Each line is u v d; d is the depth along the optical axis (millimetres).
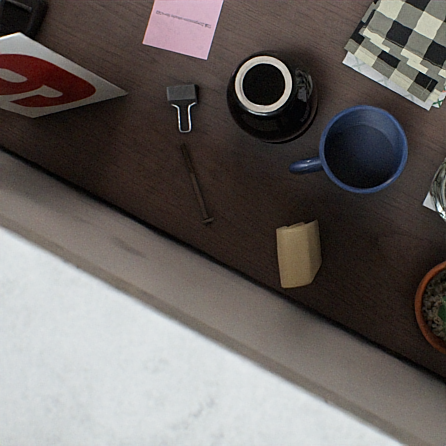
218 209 605
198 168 610
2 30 592
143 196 610
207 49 620
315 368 427
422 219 596
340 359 485
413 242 594
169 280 462
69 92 568
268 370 285
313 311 617
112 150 615
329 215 600
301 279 435
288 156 607
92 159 615
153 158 613
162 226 606
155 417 284
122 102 619
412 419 422
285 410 282
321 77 613
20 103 565
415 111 606
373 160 597
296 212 602
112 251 462
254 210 604
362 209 599
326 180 603
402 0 608
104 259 431
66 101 593
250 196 605
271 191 605
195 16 624
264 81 515
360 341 588
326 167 507
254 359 289
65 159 616
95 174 614
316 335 523
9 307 292
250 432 282
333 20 618
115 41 625
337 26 617
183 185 609
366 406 400
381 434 280
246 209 604
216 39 621
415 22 605
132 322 289
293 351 441
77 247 427
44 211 478
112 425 285
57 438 285
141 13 627
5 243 295
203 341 287
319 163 521
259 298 553
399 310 589
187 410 284
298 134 599
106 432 285
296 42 617
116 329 289
